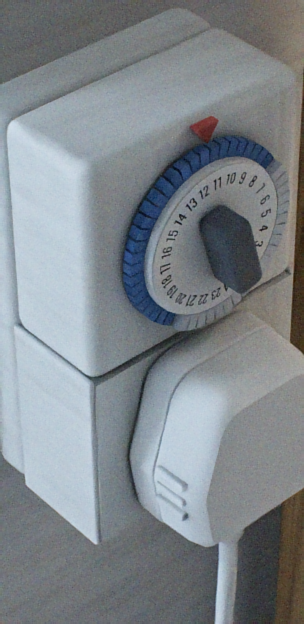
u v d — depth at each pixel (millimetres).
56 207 404
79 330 421
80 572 607
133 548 622
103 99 413
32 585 592
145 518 618
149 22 440
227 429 428
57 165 397
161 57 427
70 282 414
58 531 587
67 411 442
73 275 412
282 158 434
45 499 474
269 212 431
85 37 484
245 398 429
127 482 457
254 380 432
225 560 481
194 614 673
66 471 457
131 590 635
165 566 642
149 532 624
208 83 418
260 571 691
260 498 454
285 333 473
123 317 422
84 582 612
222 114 412
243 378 432
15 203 418
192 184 407
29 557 583
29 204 413
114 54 429
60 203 402
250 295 455
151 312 423
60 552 594
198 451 431
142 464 446
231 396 427
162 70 423
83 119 406
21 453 476
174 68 423
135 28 438
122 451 449
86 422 437
